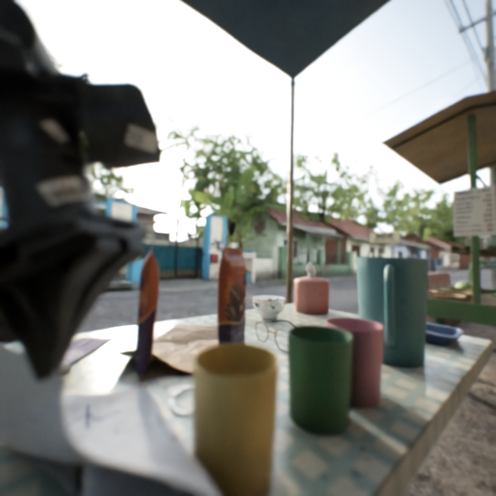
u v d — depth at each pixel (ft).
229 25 4.435
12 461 0.713
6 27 0.570
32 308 0.598
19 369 0.632
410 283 1.421
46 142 0.614
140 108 0.713
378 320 1.478
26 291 0.599
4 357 0.639
